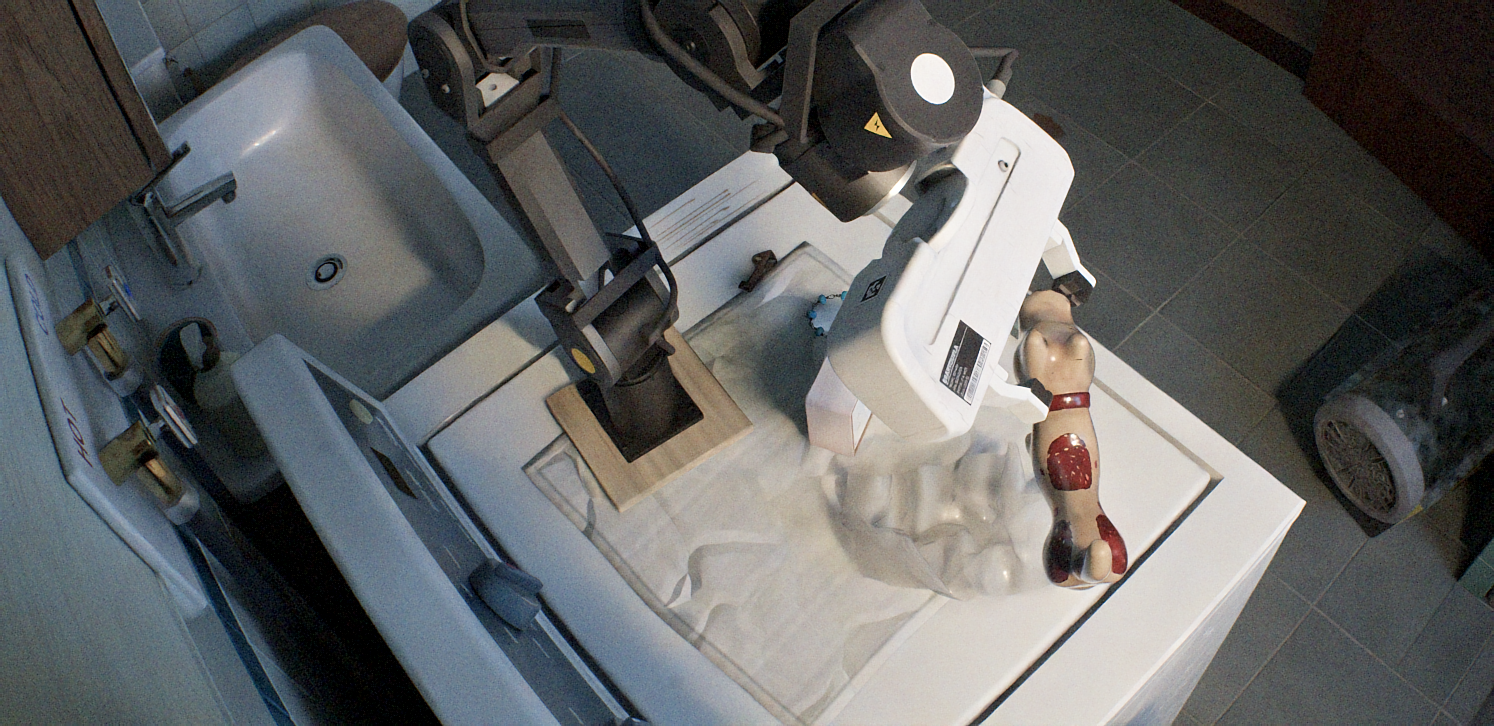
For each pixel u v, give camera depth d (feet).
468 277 4.533
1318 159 8.471
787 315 3.586
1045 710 2.845
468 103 2.360
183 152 3.706
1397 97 7.964
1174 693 3.825
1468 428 5.819
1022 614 2.991
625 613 2.966
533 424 3.325
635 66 9.013
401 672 3.233
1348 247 7.919
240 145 4.939
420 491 2.948
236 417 3.357
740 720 2.794
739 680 2.859
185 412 3.635
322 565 3.959
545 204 2.681
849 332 1.821
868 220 3.837
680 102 8.736
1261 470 3.287
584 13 1.932
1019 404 2.001
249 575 2.325
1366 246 7.930
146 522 1.968
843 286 3.659
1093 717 2.832
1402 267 7.815
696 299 3.624
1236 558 3.112
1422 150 7.972
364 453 2.756
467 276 4.539
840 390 3.135
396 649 2.350
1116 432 3.343
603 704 2.737
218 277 4.142
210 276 4.044
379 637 4.464
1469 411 5.808
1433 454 5.728
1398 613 6.188
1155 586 3.062
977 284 1.932
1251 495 3.236
